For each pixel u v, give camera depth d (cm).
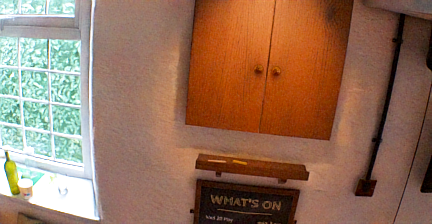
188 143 144.0
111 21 131.7
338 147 140.9
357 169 143.0
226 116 127.1
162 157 146.5
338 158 142.2
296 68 120.8
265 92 123.8
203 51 121.1
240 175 146.6
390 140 138.7
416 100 133.3
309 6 114.7
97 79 138.6
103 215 157.7
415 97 132.9
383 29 126.6
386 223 150.0
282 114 125.7
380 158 141.1
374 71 131.2
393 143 138.9
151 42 133.2
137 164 148.4
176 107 140.0
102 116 143.0
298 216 150.9
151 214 155.5
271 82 122.7
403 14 121.7
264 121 126.8
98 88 139.5
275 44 119.0
